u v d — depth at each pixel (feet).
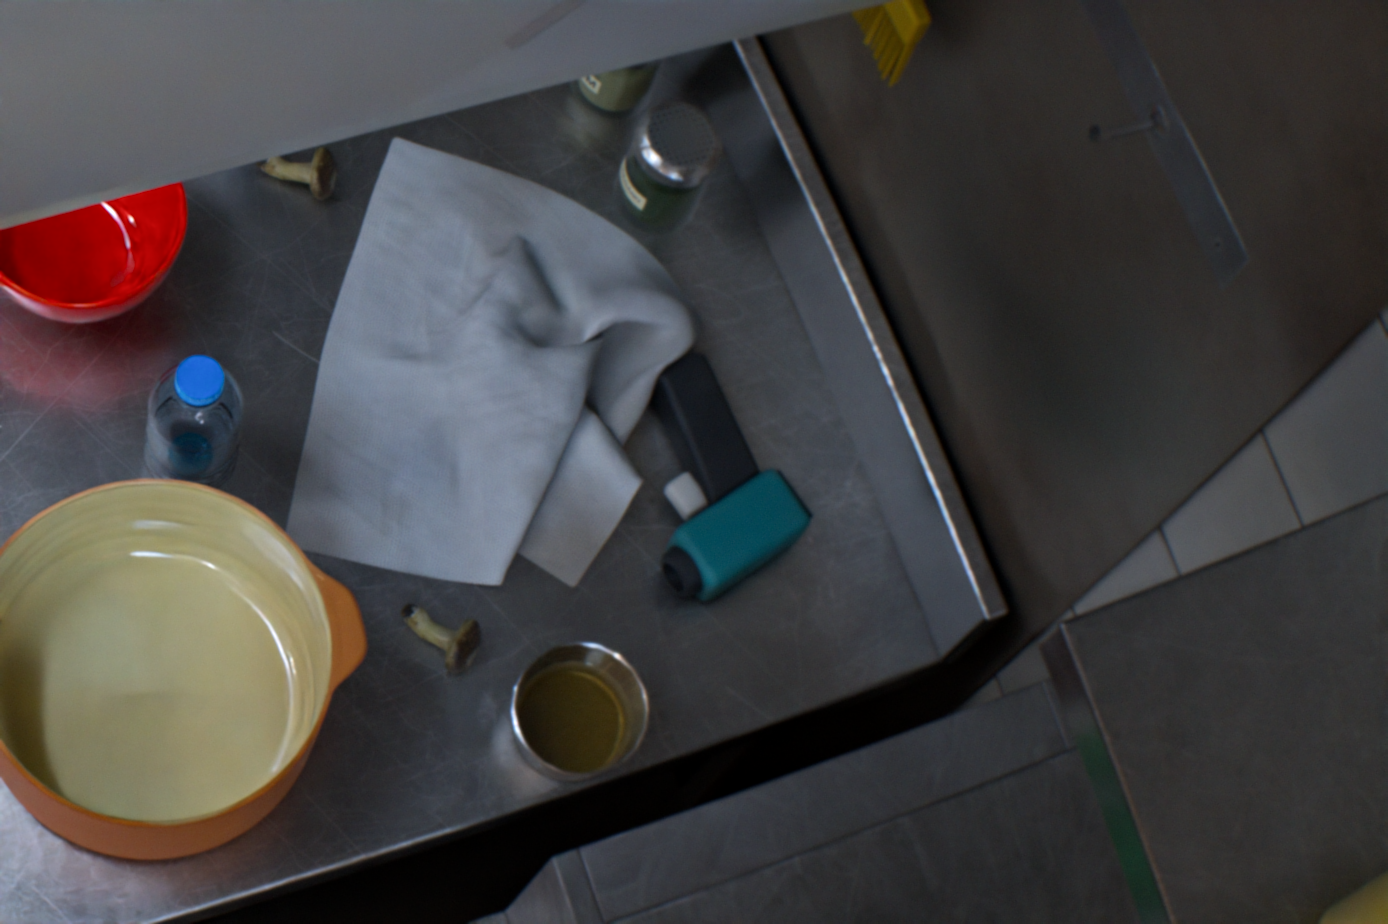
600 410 5.725
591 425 5.654
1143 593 3.181
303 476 5.693
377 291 5.868
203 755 5.421
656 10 1.904
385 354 5.791
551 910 4.948
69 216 5.890
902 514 5.505
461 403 5.713
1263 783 3.067
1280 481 4.049
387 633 5.549
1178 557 4.493
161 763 5.417
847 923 4.685
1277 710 3.106
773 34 5.778
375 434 5.724
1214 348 4.154
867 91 5.354
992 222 4.925
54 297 5.800
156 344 5.832
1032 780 4.783
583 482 5.630
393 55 1.849
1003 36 4.650
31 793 5.132
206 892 5.333
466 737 5.452
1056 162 4.579
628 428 5.668
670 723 5.449
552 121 6.043
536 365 5.667
